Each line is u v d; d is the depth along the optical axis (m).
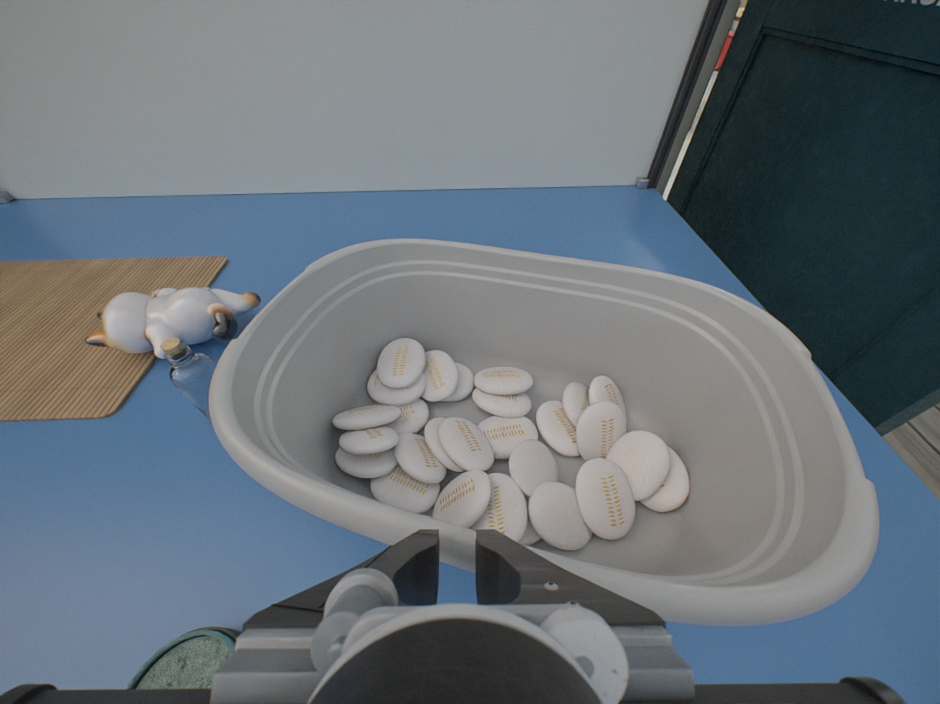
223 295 0.444
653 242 0.616
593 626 0.063
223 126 0.667
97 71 0.603
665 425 0.344
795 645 0.254
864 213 0.683
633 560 0.283
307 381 0.302
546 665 0.051
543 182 0.762
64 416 0.384
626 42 0.596
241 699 0.070
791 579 0.152
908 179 0.615
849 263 0.710
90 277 0.555
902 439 1.154
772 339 0.251
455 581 0.282
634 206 0.707
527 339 0.378
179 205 0.727
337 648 0.065
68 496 0.330
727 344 0.279
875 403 0.656
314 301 0.306
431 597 0.136
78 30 0.565
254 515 0.317
